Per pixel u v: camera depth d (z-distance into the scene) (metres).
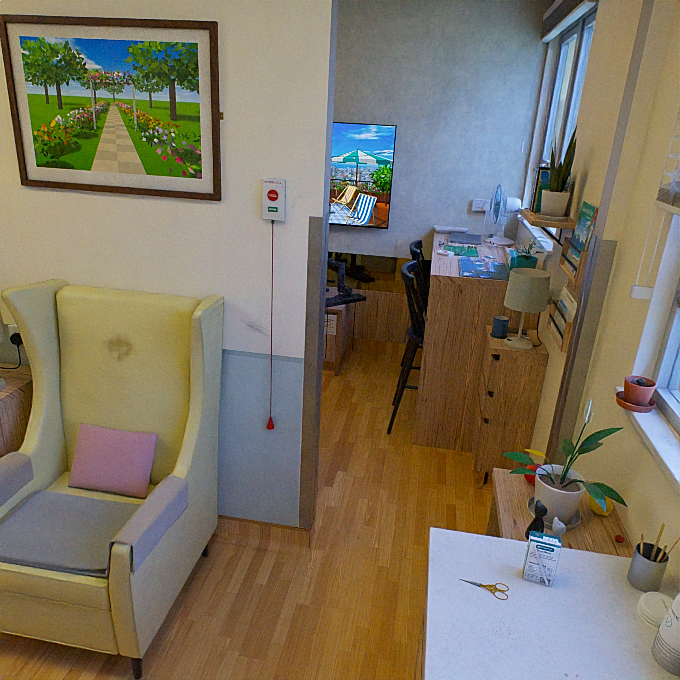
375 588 2.415
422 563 2.567
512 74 3.935
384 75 4.074
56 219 2.251
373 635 2.194
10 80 2.068
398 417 3.824
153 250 2.226
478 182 4.217
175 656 2.065
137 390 2.219
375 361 4.694
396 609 2.317
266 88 1.946
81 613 1.856
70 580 1.802
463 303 3.148
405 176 4.290
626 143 1.819
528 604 1.209
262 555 2.561
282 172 2.036
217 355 2.228
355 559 2.568
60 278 2.340
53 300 2.242
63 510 2.050
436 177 4.255
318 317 2.202
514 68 3.920
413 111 4.124
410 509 2.921
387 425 3.716
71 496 2.139
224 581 2.408
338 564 2.534
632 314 1.740
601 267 1.960
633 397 1.581
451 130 4.125
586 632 1.149
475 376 3.285
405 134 4.187
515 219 4.263
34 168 2.182
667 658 1.070
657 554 1.278
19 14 2.001
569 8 2.947
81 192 2.193
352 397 4.064
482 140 4.113
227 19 1.892
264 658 2.077
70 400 2.300
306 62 1.896
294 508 2.542
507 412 2.935
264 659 2.073
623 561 1.346
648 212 1.703
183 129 2.033
